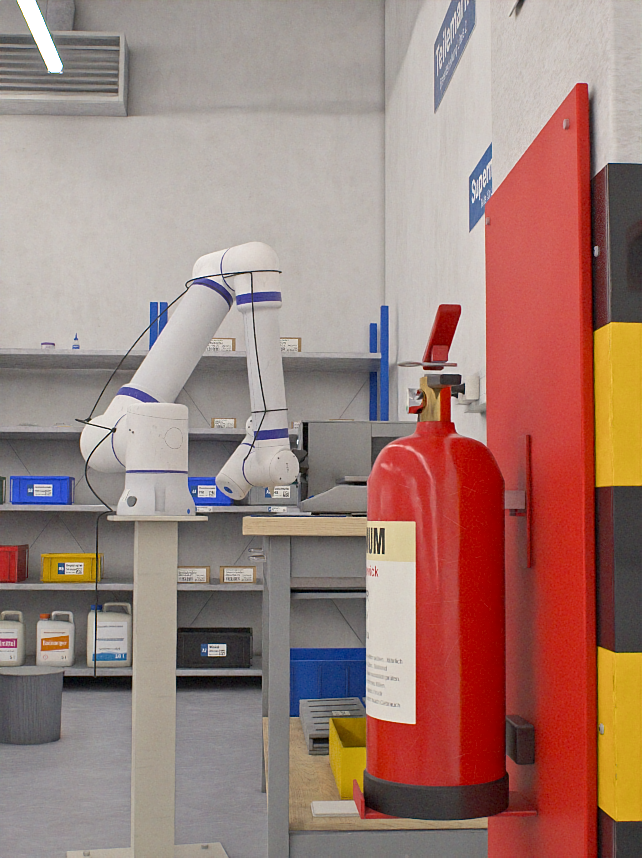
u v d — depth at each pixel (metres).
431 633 1.141
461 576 1.147
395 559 1.161
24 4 5.132
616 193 0.992
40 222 6.583
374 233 6.694
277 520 2.407
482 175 3.831
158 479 2.875
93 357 6.015
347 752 2.667
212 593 6.489
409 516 1.156
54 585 5.825
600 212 1.015
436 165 4.819
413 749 1.137
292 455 3.224
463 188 4.193
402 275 5.894
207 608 6.482
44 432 5.898
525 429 1.235
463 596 1.146
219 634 5.905
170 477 2.887
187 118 6.678
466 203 4.131
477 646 1.148
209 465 6.540
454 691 1.137
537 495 1.180
